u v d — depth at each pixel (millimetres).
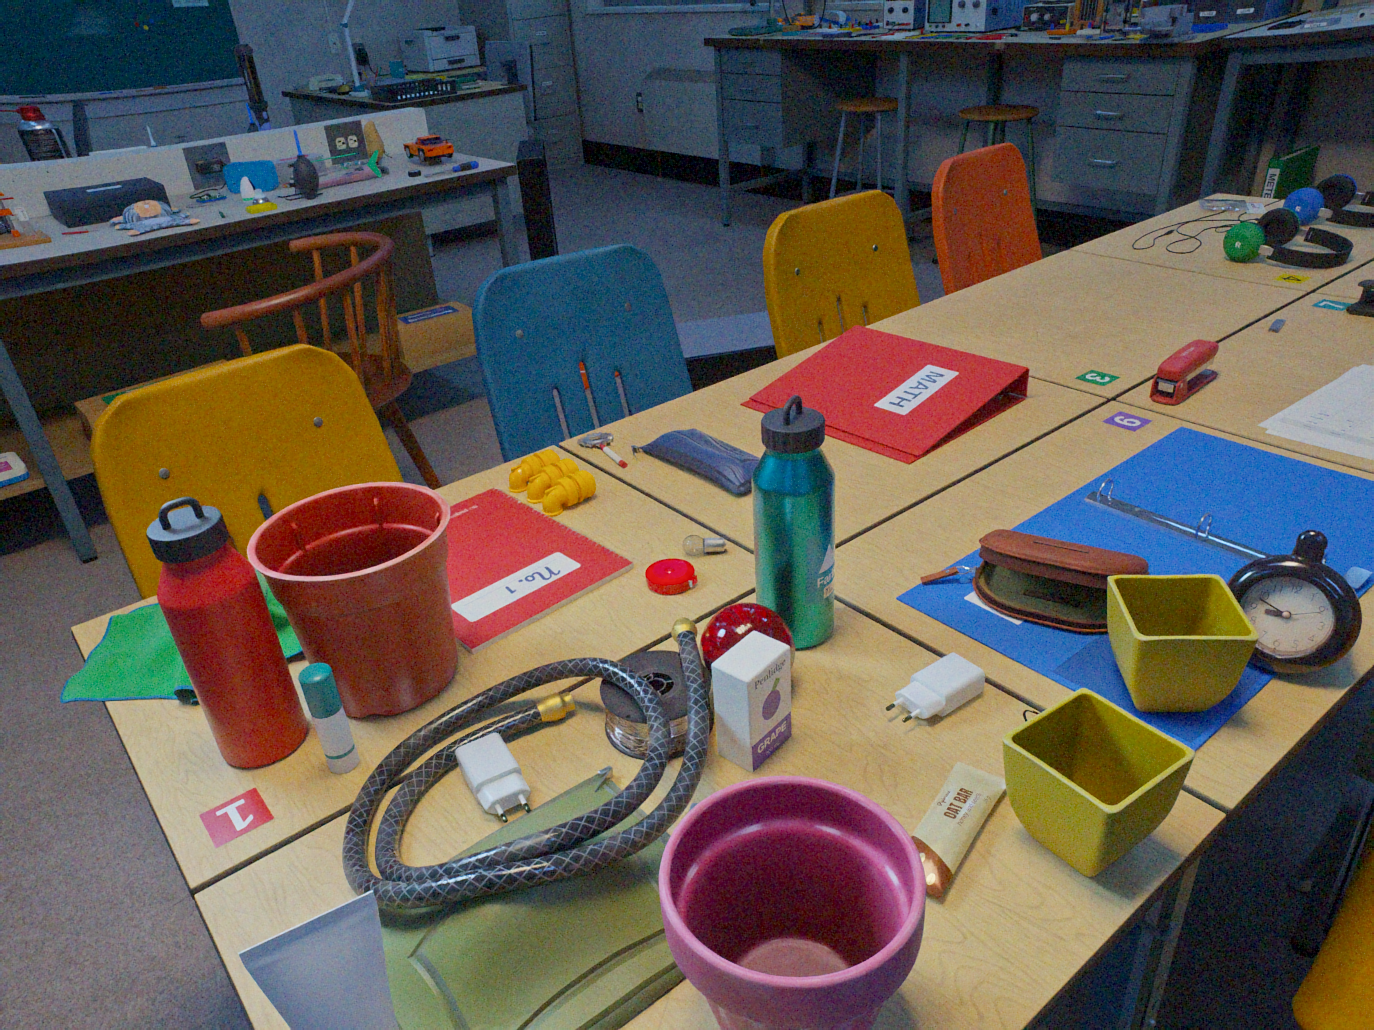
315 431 1470
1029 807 661
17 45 5397
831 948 611
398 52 6600
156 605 1030
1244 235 1755
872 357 1414
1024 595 935
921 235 4754
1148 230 2017
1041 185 4415
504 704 857
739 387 1445
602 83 6613
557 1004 596
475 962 598
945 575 959
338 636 795
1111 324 1562
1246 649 725
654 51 6092
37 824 1742
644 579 1014
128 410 1299
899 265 2117
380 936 485
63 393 2856
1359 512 1026
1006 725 793
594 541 1079
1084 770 709
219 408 1385
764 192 5773
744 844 593
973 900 651
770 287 1929
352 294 3292
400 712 852
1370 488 1067
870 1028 546
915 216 4345
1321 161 3555
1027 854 681
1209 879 1476
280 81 6212
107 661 938
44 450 2383
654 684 812
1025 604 922
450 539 1100
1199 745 755
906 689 809
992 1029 573
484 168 2833
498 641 938
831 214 2006
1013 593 939
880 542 1046
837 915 603
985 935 628
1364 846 1002
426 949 611
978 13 3900
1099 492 1062
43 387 2820
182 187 2825
